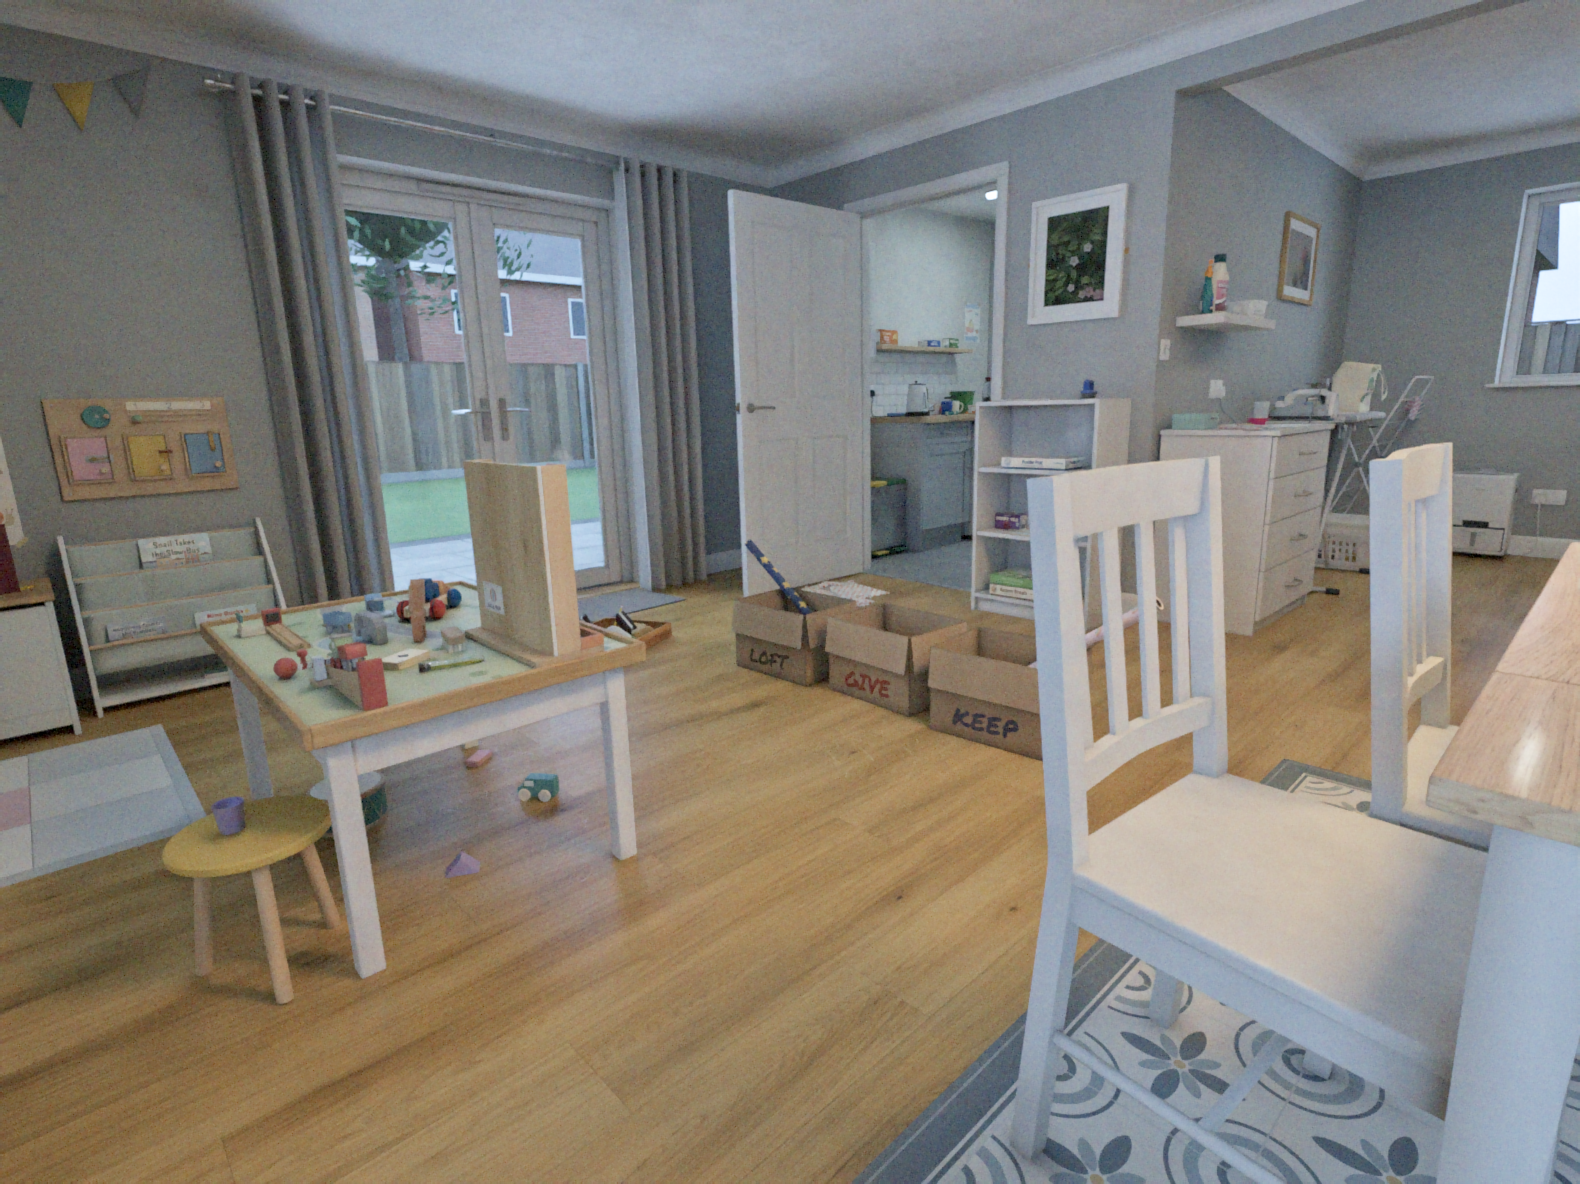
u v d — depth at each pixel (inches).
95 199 113.24
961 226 246.91
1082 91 137.57
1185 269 138.81
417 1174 43.19
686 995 55.82
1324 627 138.58
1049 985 40.02
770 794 84.38
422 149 140.99
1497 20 123.83
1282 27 115.88
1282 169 163.66
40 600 100.89
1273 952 32.00
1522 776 21.43
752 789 85.59
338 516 133.10
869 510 194.17
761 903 65.92
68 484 114.91
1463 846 39.03
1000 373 156.95
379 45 122.01
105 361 116.33
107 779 91.52
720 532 198.72
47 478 113.84
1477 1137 23.15
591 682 68.44
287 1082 49.41
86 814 83.47
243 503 130.19
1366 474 212.37
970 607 158.44
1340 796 80.62
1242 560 133.42
